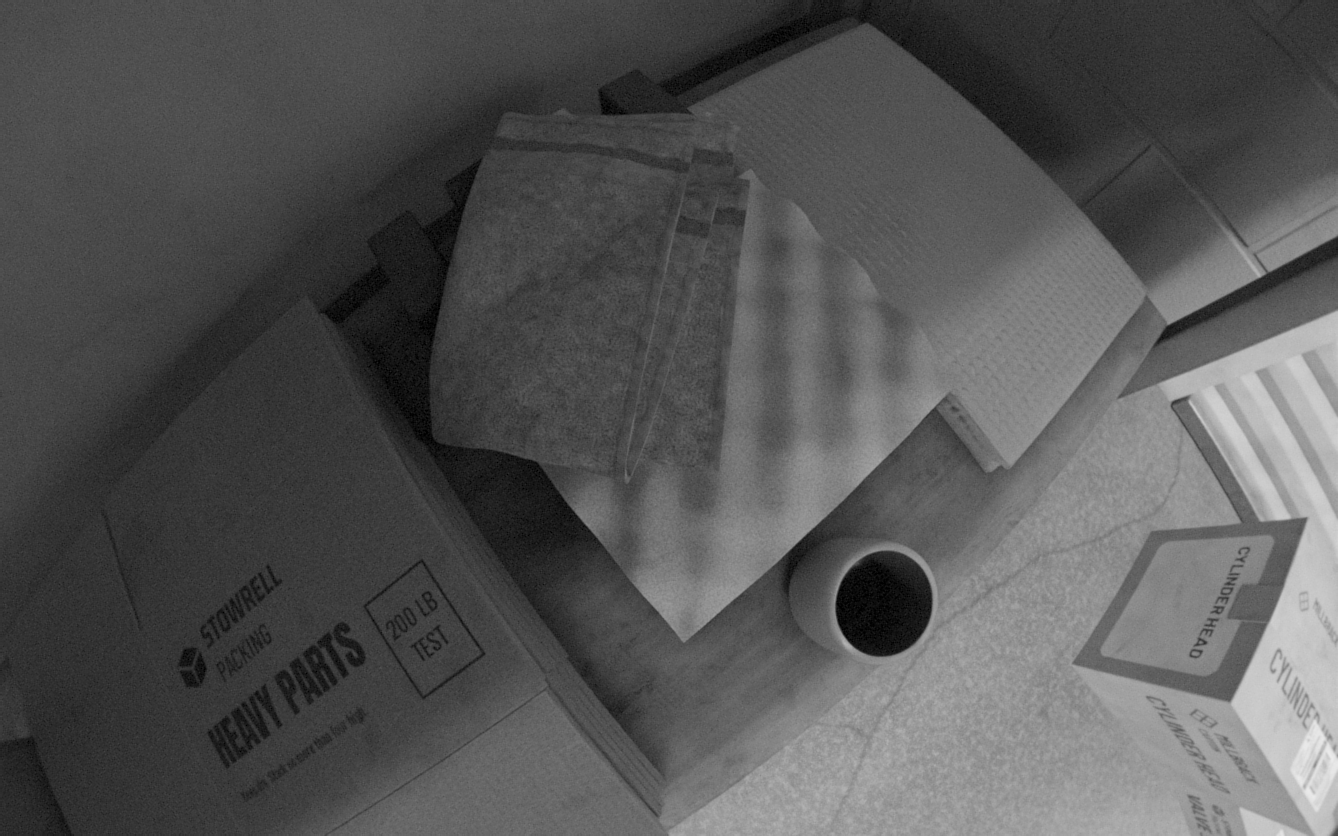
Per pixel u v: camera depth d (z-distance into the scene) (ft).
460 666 0.980
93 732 0.935
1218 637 1.140
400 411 1.409
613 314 1.090
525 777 0.928
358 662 0.982
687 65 1.977
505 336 1.089
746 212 1.208
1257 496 1.680
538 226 1.148
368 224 1.638
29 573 1.390
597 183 1.166
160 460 1.101
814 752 1.704
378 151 1.422
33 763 1.004
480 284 1.125
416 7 1.097
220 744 0.934
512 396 1.050
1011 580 1.808
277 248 1.428
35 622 1.010
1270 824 1.122
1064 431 1.348
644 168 1.192
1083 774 1.601
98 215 0.885
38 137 0.645
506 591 1.207
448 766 0.932
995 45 1.852
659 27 1.696
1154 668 1.309
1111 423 1.929
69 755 0.918
